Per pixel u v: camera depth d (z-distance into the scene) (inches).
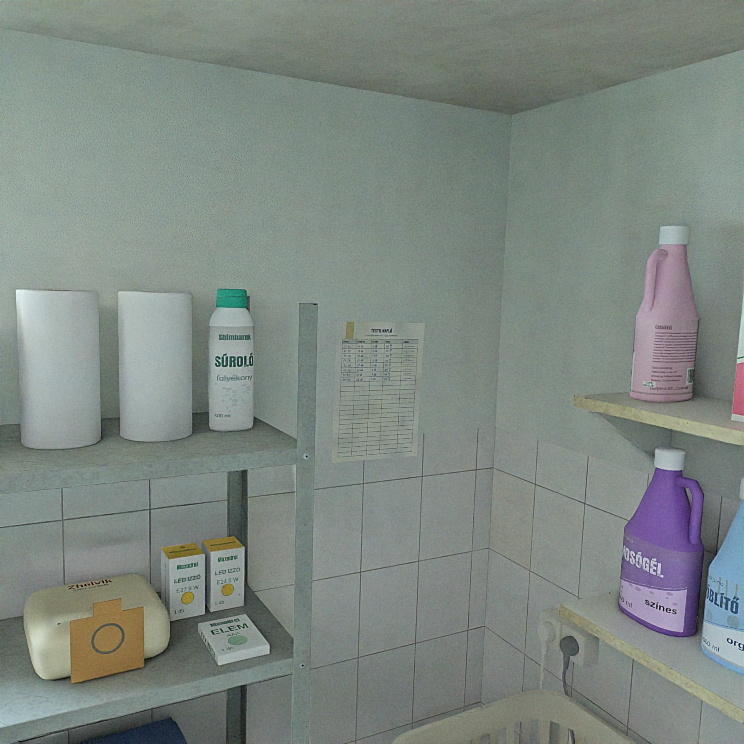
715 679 39.81
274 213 54.83
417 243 61.12
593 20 40.56
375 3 39.03
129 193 49.74
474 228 63.67
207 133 51.71
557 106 59.00
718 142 46.41
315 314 42.76
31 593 50.09
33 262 47.48
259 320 55.37
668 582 44.14
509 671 67.13
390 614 64.77
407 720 67.26
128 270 50.36
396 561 64.33
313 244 56.66
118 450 41.59
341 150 56.75
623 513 54.44
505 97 58.06
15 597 49.63
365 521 62.25
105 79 48.10
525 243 63.04
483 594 69.67
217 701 57.84
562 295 59.28
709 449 47.79
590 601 49.13
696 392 48.50
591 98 55.75
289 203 55.29
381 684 65.30
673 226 44.16
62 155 47.48
